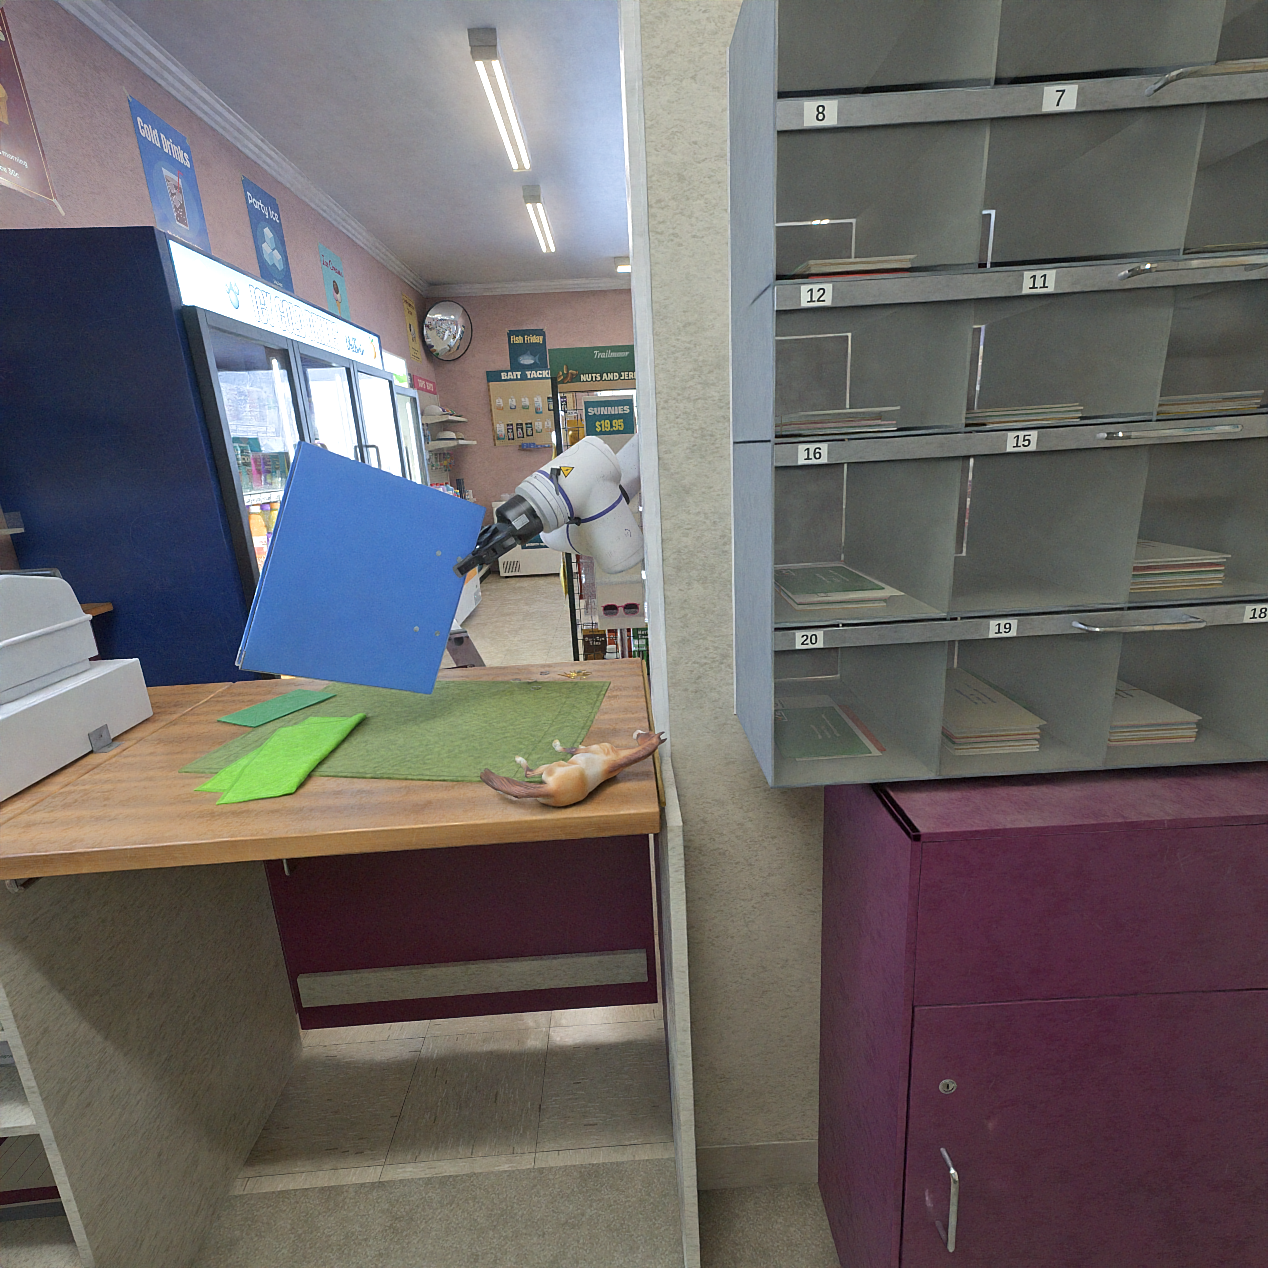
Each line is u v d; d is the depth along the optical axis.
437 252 6.160
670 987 1.073
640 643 2.980
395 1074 1.574
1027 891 0.775
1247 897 0.786
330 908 1.548
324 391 3.878
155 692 1.400
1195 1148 0.883
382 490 0.988
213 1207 1.300
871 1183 0.976
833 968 1.096
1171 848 0.766
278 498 2.688
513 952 1.596
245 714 1.236
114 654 2.311
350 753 1.048
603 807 0.857
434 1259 1.217
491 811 0.862
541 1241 1.233
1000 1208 0.901
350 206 4.967
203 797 0.943
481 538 1.140
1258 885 0.782
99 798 0.959
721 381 0.922
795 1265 1.179
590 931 1.588
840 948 1.050
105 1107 1.057
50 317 2.038
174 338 2.062
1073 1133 0.871
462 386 7.666
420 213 5.167
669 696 1.040
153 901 1.175
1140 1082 0.852
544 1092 1.509
